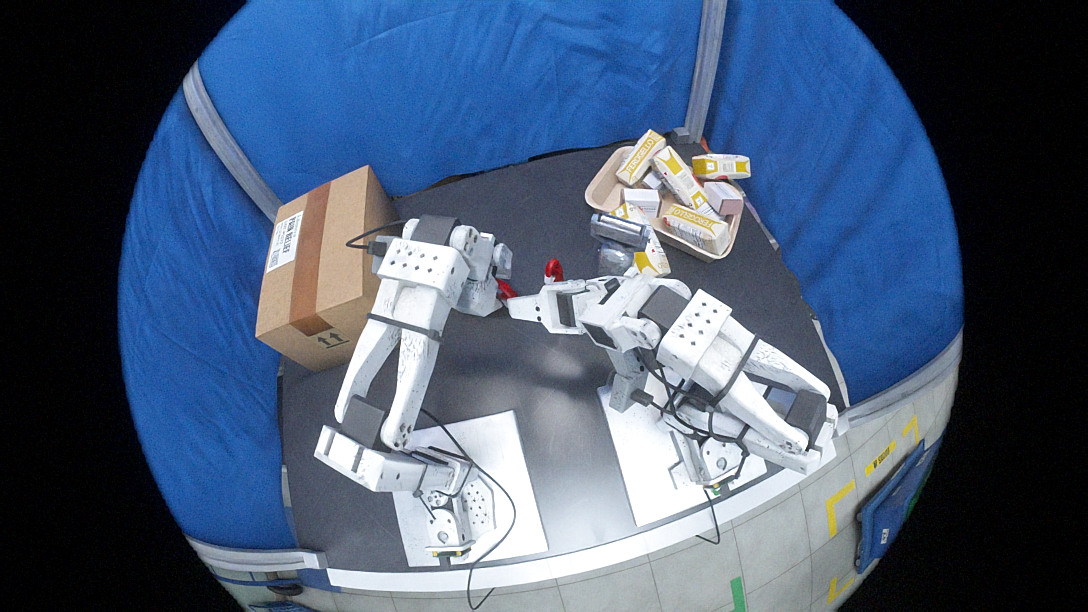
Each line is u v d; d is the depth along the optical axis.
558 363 0.478
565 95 0.557
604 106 0.580
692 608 0.861
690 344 0.218
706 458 0.321
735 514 0.359
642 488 0.380
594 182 0.563
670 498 0.369
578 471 0.411
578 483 0.404
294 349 0.426
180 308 0.294
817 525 0.904
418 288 0.221
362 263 0.400
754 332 0.465
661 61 0.503
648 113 0.611
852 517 0.861
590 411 0.444
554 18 0.419
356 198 0.457
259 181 0.478
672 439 0.398
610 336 0.264
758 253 0.523
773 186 0.488
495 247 0.323
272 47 0.296
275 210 0.530
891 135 0.202
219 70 0.258
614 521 0.377
